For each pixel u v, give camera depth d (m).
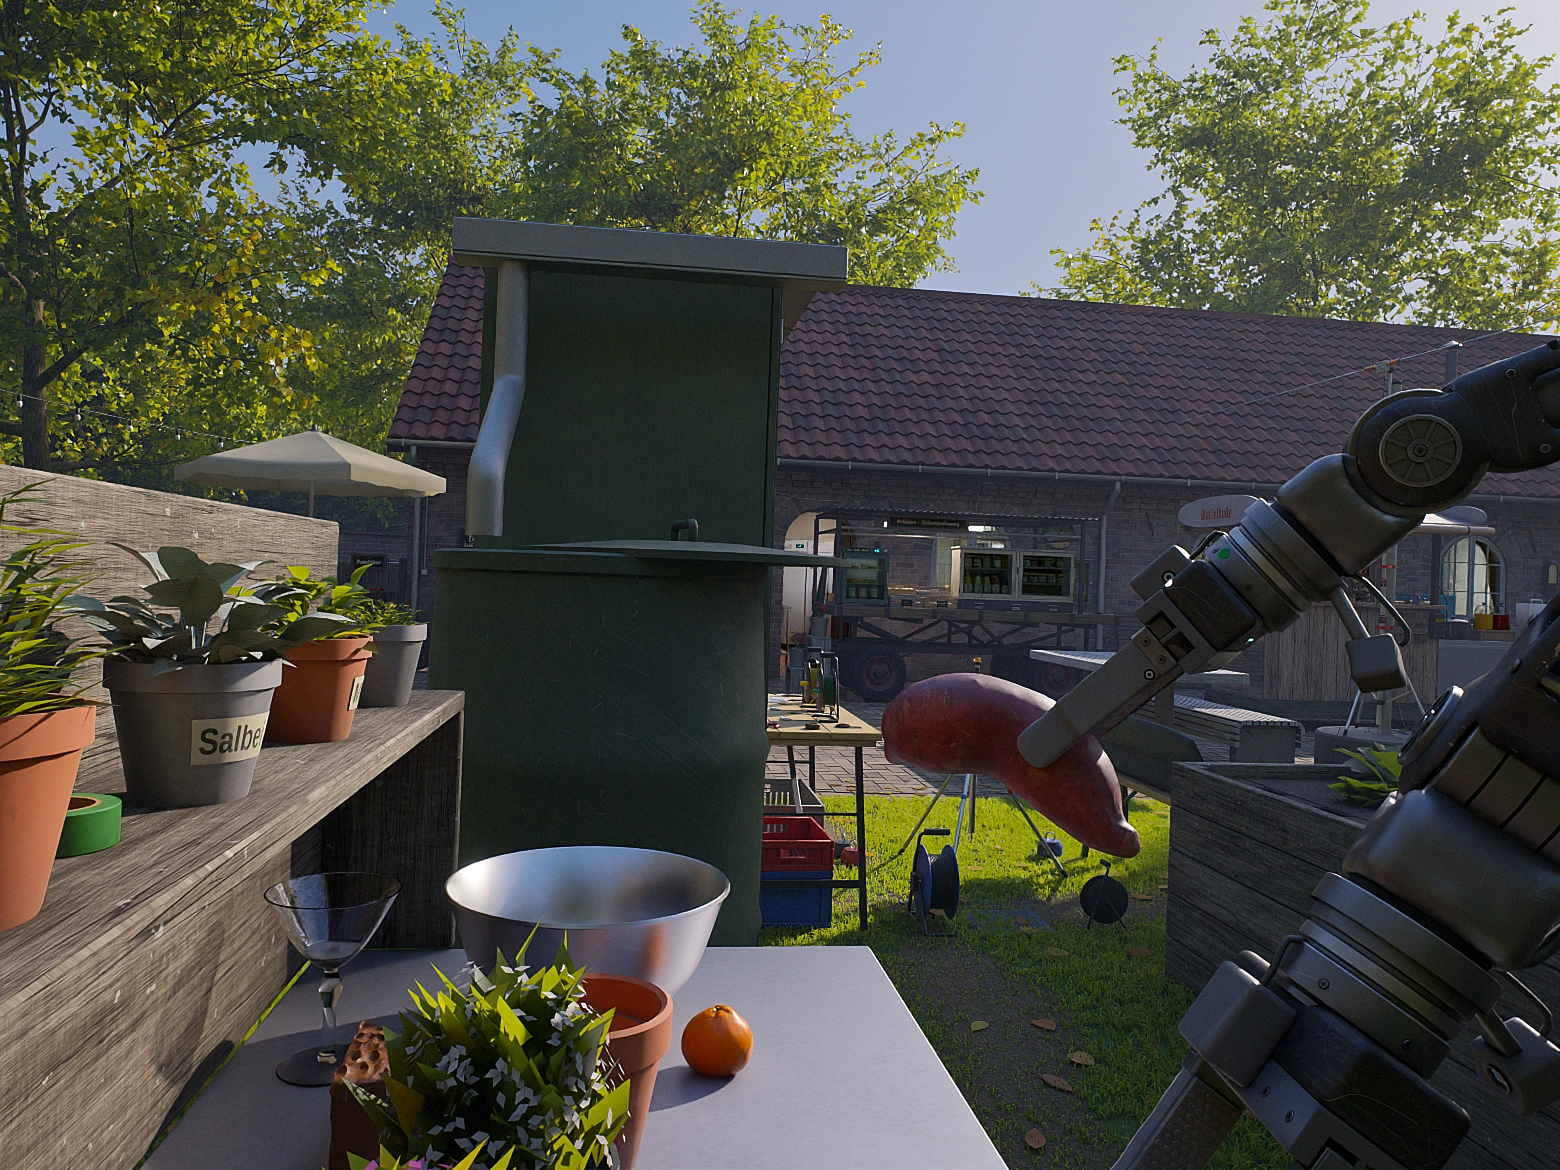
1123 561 14.747
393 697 1.050
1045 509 14.614
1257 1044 0.417
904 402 14.978
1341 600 0.610
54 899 0.430
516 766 1.545
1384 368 7.328
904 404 14.929
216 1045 0.888
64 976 0.362
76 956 0.372
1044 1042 3.086
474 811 1.576
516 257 2.064
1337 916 0.425
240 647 0.595
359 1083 0.748
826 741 3.900
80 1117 0.666
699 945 0.990
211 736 0.597
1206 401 16.048
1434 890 0.406
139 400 49.548
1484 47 27.953
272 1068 0.899
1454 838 0.409
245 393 21.691
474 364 14.514
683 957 0.969
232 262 19.474
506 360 2.072
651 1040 0.742
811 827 4.334
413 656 1.062
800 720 4.191
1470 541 14.934
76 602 0.587
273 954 1.025
